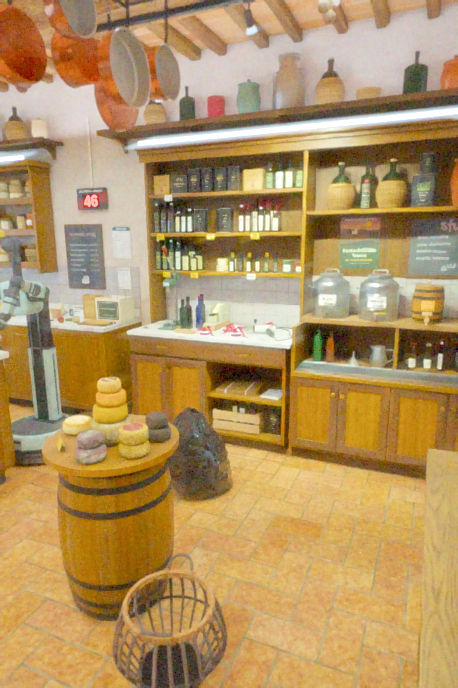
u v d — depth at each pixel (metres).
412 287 3.581
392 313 3.411
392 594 2.243
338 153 3.590
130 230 4.470
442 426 3.122
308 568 2.422
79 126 4.451
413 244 3.501
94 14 1.522
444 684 0.818
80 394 4.363
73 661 1.901
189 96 3.795
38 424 3.678
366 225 3.615
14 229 4.710
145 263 4.481
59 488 2.057
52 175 4.692
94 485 1.932
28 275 5.082
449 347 3.565
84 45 1.780
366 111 3.383
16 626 2.075
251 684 1.798
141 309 4.609
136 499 1.974
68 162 4.585
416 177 3.258
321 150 3.634
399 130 3.116
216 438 3.098
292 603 2.190
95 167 4.477
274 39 3.612
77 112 4.428
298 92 3.432
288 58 3.412
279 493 3.128
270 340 3.557
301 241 3.840
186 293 4.362
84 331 4.187
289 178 3.590
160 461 1.974
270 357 3.505
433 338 3.596
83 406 4.378
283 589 2.277
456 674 0.836
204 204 4.107
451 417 3.088
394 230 3.548
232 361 3.637
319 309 3.574
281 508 2.955
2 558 2.514
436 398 3.100
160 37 3.442
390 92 3.379
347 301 3.565
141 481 1.983
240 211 3.796
